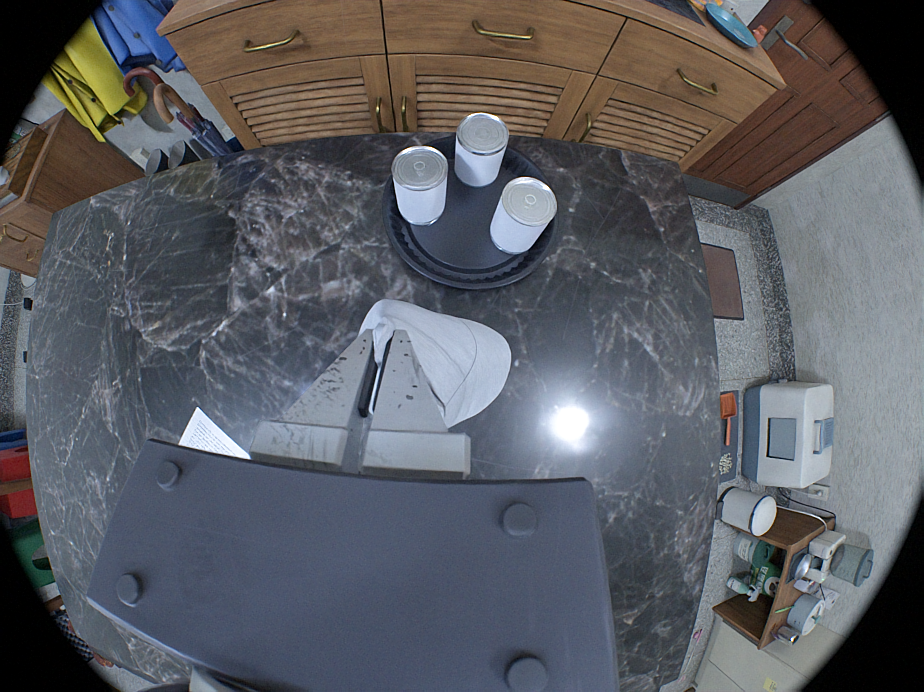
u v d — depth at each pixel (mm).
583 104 577
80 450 439
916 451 494
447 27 410
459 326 245
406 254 505
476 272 545
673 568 506
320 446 72
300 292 524
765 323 1385
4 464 570
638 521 515
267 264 525
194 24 297
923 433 474
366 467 70
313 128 646
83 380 461
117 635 372
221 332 505
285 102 555
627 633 482
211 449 477
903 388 606
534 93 570
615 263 571
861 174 718
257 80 467
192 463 53
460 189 555
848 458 858
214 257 519
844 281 933
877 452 700
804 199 1104
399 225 541
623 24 367
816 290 1113
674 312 570
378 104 570
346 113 619
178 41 315
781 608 778
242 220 532
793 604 778
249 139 635
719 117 518
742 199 1348
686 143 638
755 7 387
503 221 466
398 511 51
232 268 520
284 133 643
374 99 576
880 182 626
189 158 932
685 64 411
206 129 595
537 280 555
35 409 430
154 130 833
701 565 510
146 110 722
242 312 512
